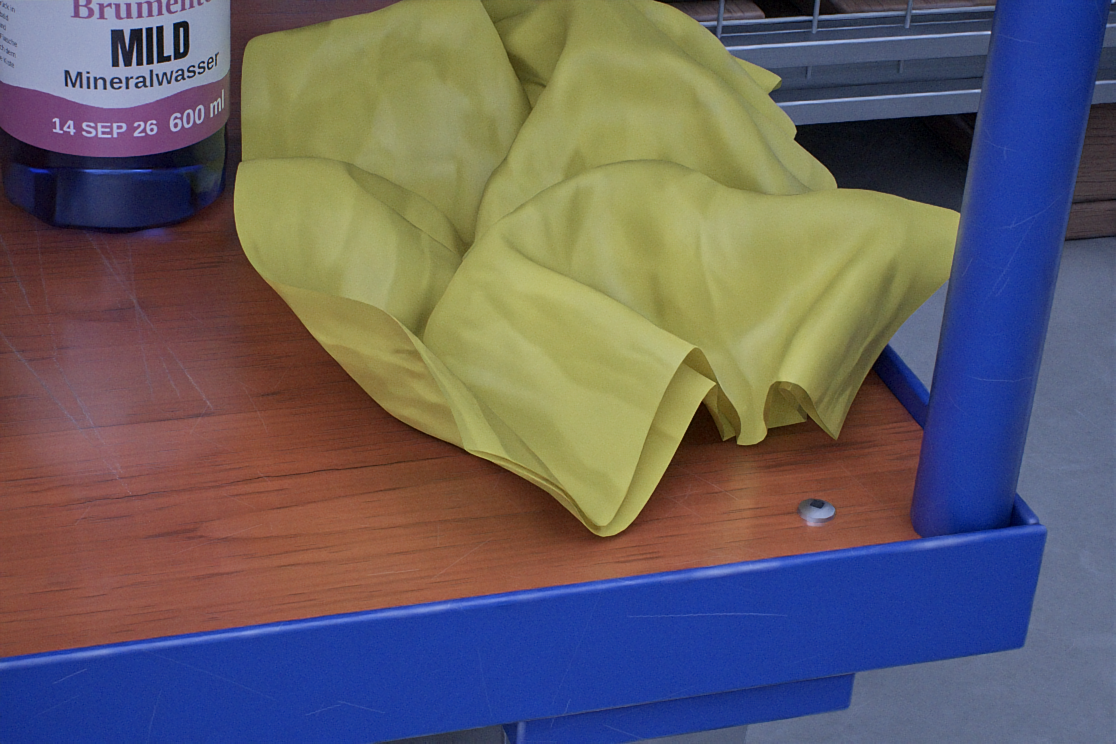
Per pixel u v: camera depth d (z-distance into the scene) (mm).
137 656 524
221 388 637
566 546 583
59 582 556
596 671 568
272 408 630
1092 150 1276
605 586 556
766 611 575
